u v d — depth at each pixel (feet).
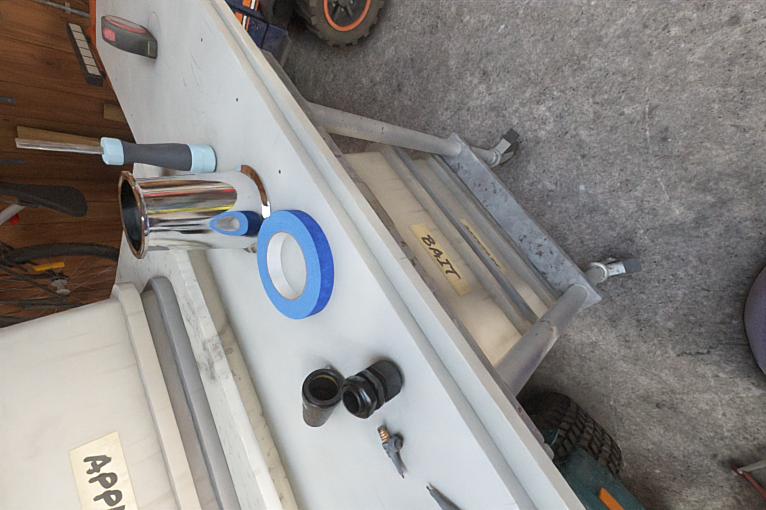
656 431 3.317
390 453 0.968
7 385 1.270
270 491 1.359
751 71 2.542
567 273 2.466
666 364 3.178
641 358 3.304
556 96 3.437
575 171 3.430
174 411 1.562
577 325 3.650
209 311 1.679
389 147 2.408
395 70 4.717
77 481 1.286
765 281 2.466
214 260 1.726
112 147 1.228
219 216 1.148
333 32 4.526
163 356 1.615
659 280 3.113
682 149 2.867
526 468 0.787
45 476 1.244
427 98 4.446
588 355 3.624
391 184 2.231
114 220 7.306
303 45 5.949
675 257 3.011
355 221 1.047
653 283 3.147
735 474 2.886
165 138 1.931
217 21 1.355
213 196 1.135
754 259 2.687
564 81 3.369
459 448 0.839
